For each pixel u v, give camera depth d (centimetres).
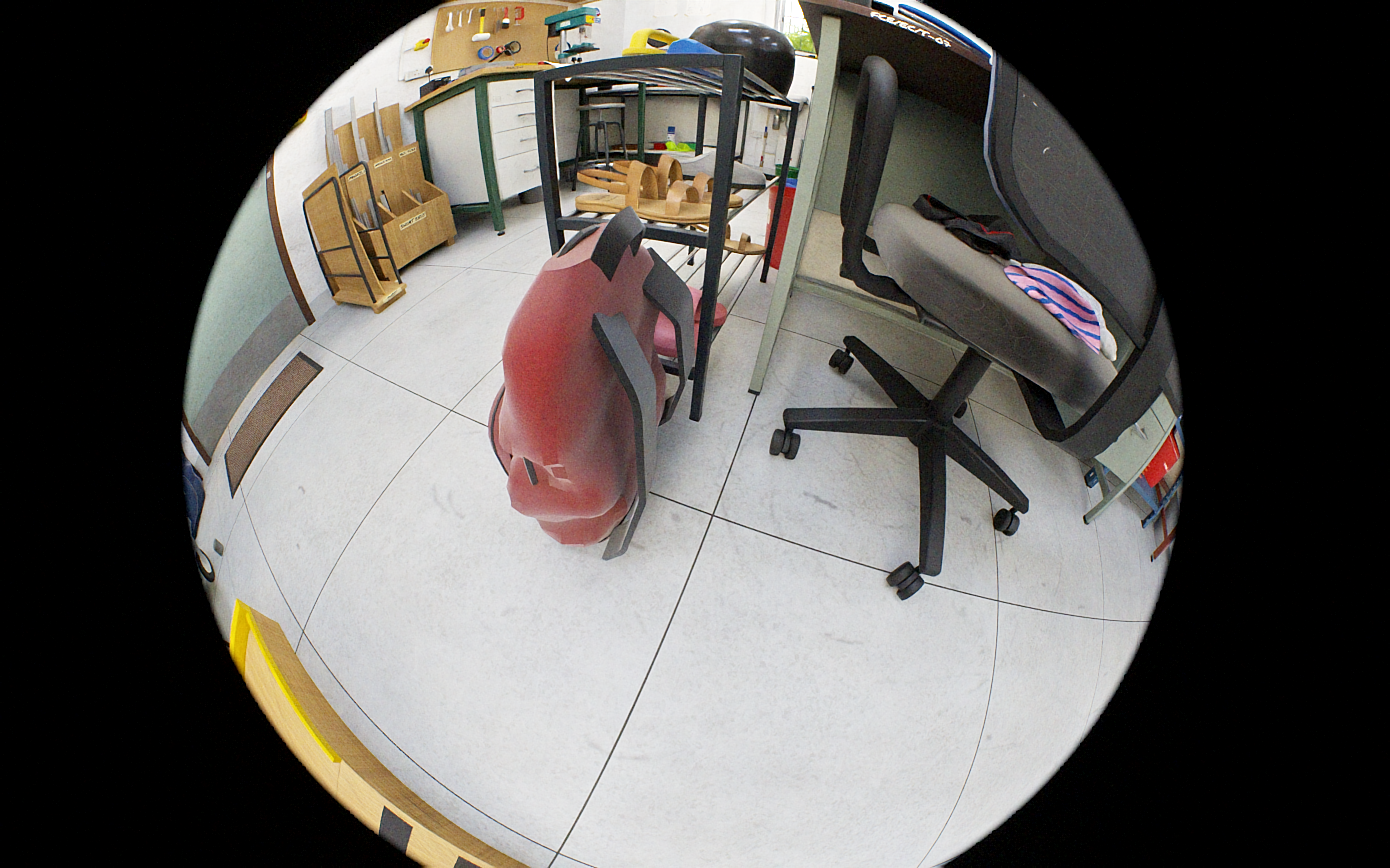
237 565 31.0
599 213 46.1
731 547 52.7
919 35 12.2
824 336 90.6
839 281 98.6
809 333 90.8
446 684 35.3
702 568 50.4
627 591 47.6
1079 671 28.7
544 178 39.4
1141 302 6.9
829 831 24.1
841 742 33.9
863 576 50.0
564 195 181.9
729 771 32.1
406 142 94.7
